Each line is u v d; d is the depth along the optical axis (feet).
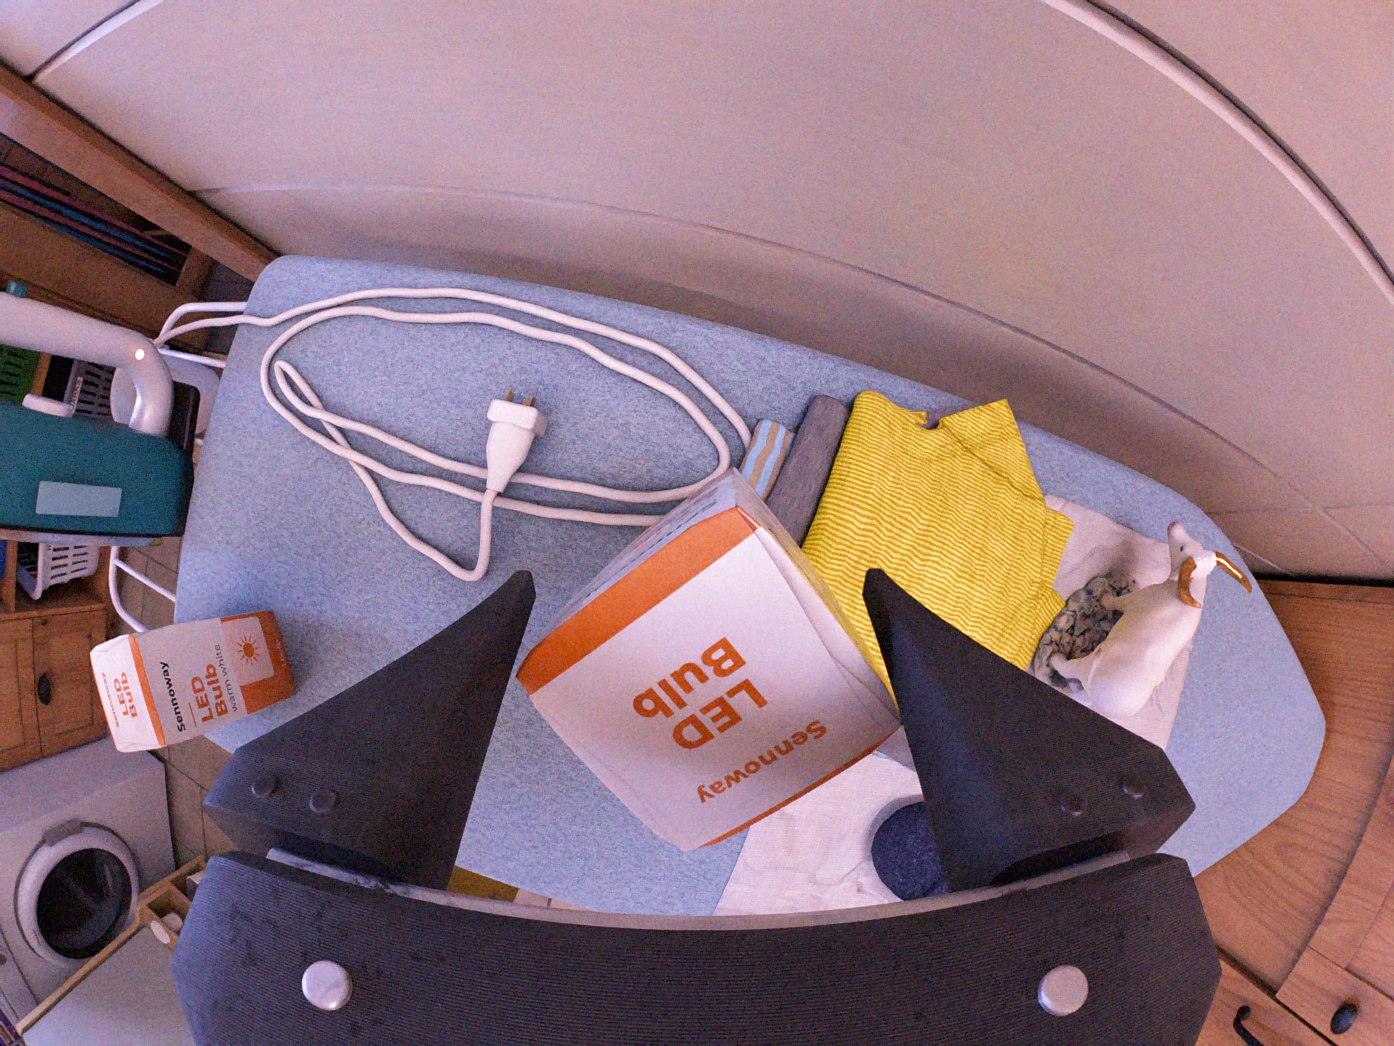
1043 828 0.177
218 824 0.195
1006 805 0.193
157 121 0.555
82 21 0.223
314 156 0.749
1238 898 1.072
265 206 0.975
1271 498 0.932
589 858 0.955
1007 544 0.889
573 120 0.617
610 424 0.974
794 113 0.519
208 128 0.615
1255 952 0.832
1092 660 0.785
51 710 2.830
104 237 2.694
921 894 0.808
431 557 0.958
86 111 0.445
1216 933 1.080
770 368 0.970
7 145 1.588
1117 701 0.700
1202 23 0.170
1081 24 0.250
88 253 2.293
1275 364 0.509
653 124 0.601
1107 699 0.717
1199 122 0.268
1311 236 0.275
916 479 0.882
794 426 0.967
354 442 0.986
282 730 0.235
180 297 3.471
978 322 0.867
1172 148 0.319
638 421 0.973
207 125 0.605
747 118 0.550
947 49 0.352
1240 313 0.473
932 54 0.366
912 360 1.136
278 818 0.186
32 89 0.288
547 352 0.980
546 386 0.979
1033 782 0.198
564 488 0.956
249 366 0.998
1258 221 0.320
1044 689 0.254
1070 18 0.251
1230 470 0.930
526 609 0.394
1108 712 0.720
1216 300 0.484
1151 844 0.181
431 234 1.075
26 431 0.564
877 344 1.117
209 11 0.329
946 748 0.244
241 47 0.421
